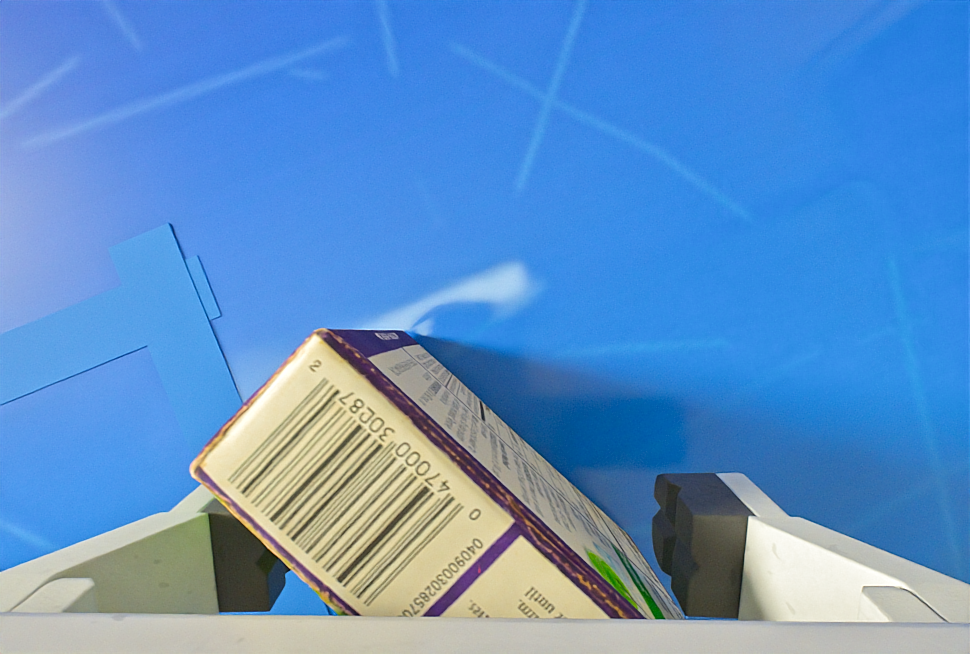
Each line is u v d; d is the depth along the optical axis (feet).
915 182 0.458
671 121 0.459
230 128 0.460
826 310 0.456
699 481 0.286
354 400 0.215
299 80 0.461
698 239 0.457
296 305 0.457
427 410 0.231
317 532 0.217
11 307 0.457
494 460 0.254
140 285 0.456
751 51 0.461
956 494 0.453
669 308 0.456
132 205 0.459
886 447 0.454
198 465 0.218
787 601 0.235
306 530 0.217
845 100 0.460
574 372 0.455
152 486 0.454
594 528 0.324
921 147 0.459
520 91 0.460
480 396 0.455
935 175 0.458
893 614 0.178
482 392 0.455
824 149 0.459
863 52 0.460
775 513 0.251
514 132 0.459
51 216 0.459
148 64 0.461
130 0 0.462
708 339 0.456
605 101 0.460
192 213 0.459
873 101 0.460
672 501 0.286
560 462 0.454
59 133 0.460
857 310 0.456
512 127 0.460
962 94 0.460
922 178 0.458
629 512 0.453
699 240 0.457
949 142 0.459
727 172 0.459
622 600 0.221
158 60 0.461
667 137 0.459
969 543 0.452
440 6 0.462
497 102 0.460
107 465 0.454
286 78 0.461
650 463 0.454
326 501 0.216
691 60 0.460
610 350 0.456
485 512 0.216
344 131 0.460
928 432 0.454
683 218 0.458
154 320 0.456
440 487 0.216
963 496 0.453
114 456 0.455
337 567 0.218
